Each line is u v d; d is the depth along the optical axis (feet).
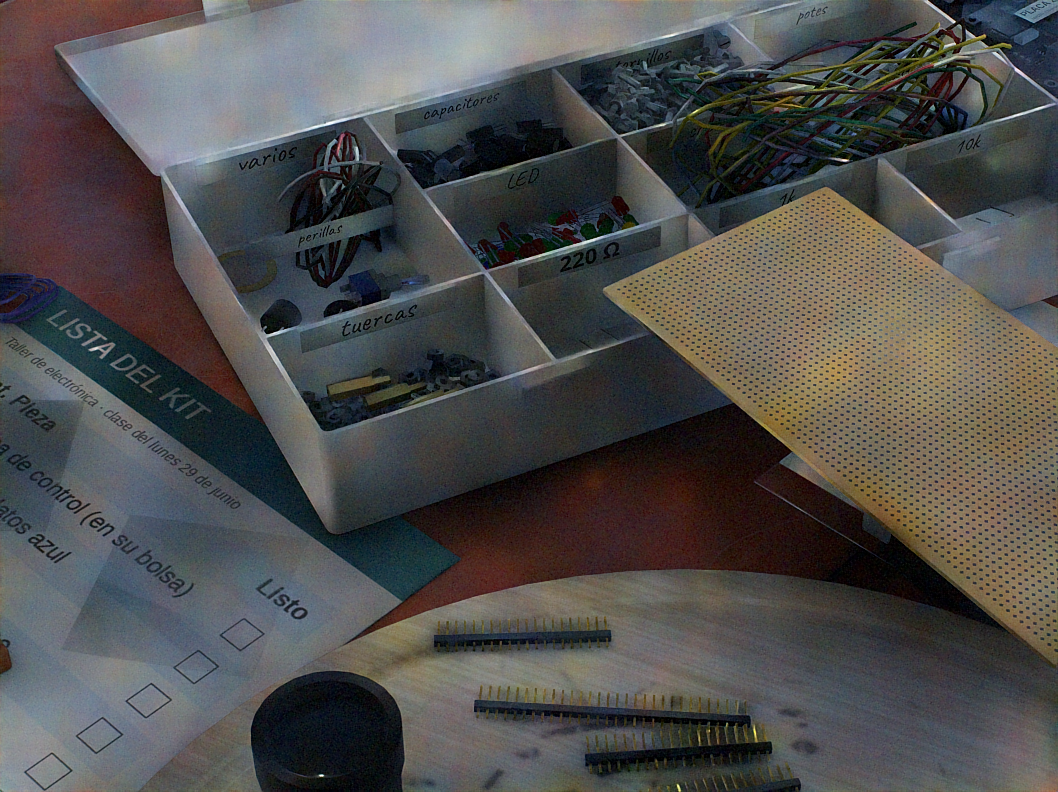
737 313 2.065
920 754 1.714
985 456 1.899
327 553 2.000
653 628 1.831
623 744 1.726
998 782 1.690
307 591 1.959
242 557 1.999
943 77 2.356
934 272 2.118
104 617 1.935
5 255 2.403
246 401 2.188
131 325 2.295
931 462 1.893
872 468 1.886
